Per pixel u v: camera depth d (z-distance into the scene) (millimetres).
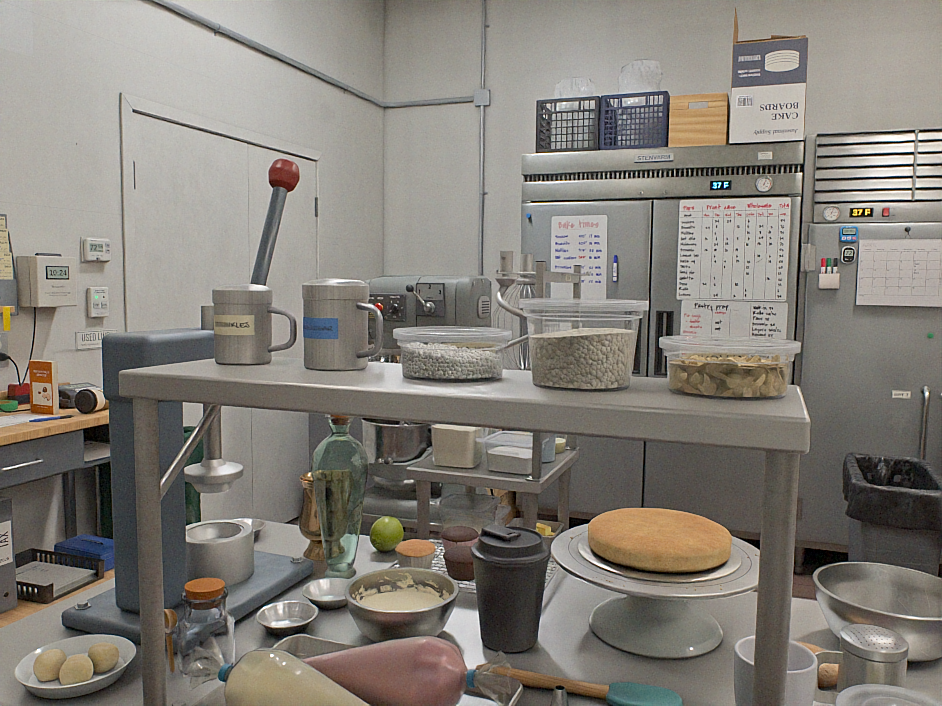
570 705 897
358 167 5003
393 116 5275
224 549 1164
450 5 5061
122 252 3205
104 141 3091
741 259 3645
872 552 2409
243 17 3859
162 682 826
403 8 5183
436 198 5209
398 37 5214
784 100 3509
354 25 4873
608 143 3857
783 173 3560
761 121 3551
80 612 1068
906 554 2373
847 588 1134
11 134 2707
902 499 2340
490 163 5051
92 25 3007
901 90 4168
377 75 5184
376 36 5146
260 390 725
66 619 1068
